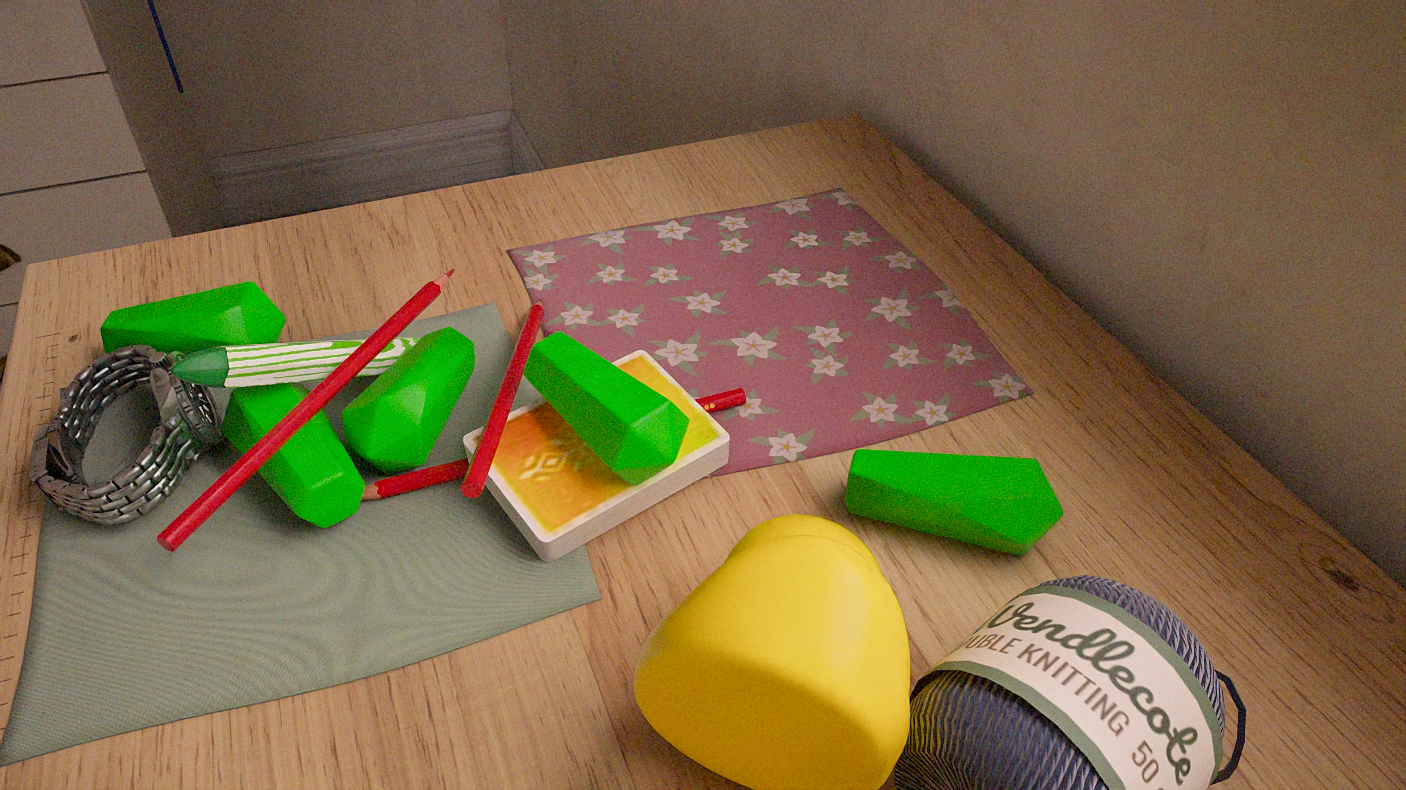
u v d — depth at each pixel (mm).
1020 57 547
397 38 1906
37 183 1260
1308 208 404
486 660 355
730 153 637
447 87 1997
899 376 470
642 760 326
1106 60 488
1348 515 421
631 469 381
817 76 775
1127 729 264
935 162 650
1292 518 404
